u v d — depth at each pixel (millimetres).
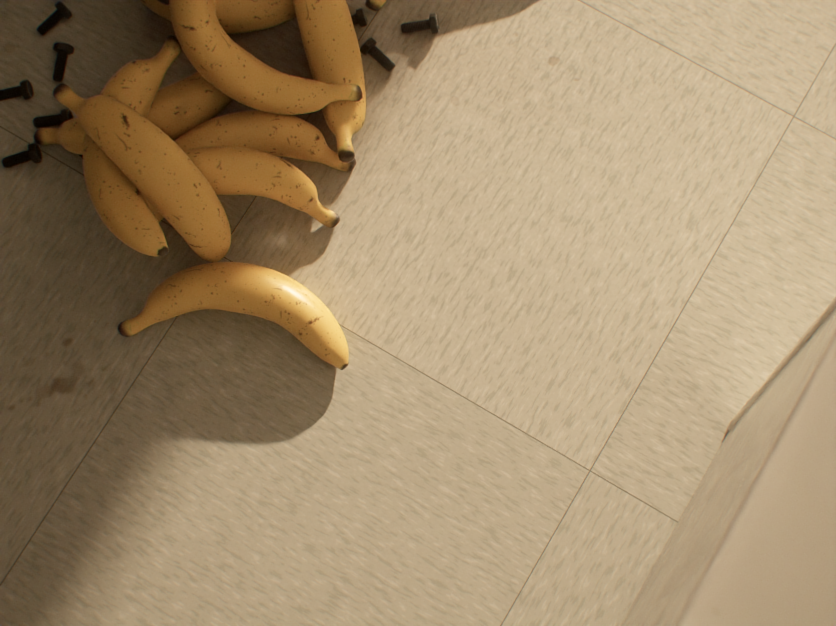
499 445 1183
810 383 736
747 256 1221
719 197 1233
